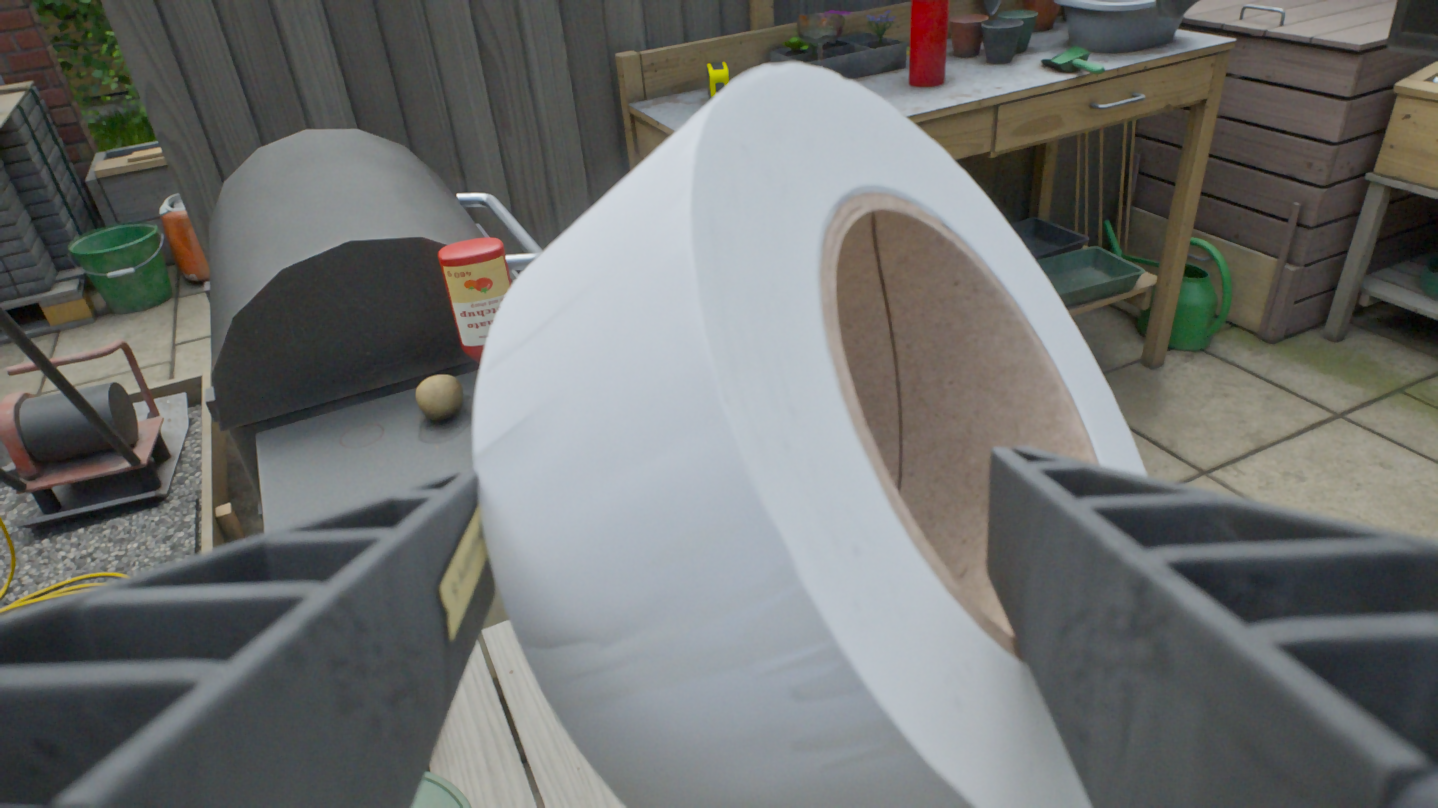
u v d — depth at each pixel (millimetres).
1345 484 2101
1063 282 2518
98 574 2110
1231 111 2551
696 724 90
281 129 1891
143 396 2489
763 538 79
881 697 79
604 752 99
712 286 86
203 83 1799
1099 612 73
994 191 2772
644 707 93
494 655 896
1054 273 2550
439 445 1087
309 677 64
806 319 96
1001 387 149
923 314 147
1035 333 145
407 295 1147
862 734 81
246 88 1835
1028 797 89
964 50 2174
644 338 88
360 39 1875
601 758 100
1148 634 64
